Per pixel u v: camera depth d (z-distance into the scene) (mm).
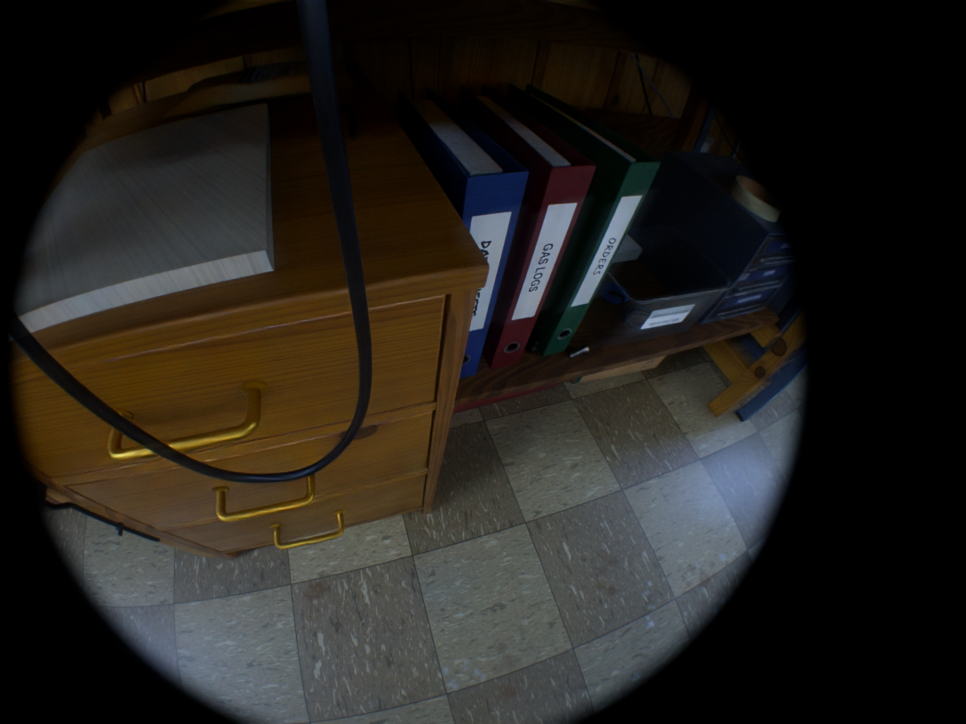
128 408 215
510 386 497
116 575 583
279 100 383
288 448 312
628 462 729
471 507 681
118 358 181
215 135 284
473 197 279
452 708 483
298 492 408
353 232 74
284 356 214
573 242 401
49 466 244
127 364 185
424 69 693
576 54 715
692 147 721
